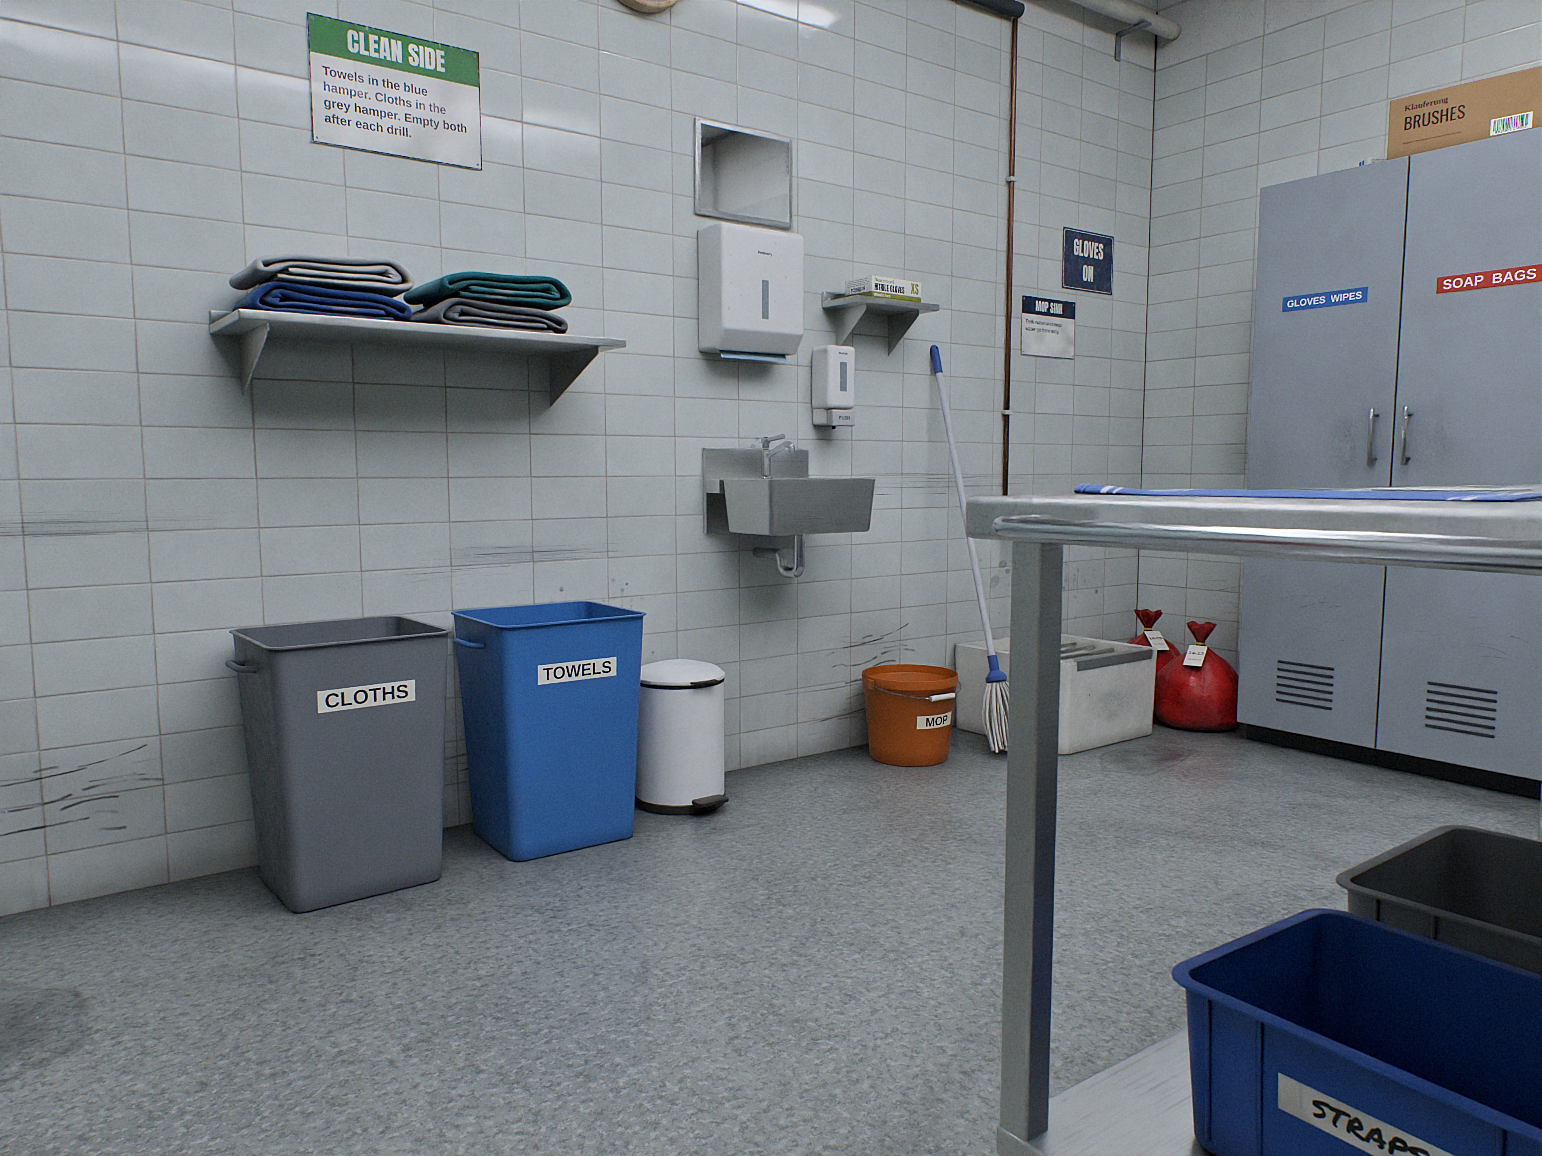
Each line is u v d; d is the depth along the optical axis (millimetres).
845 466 3485
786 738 3433
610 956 2052
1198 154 4133
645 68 2948
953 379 3740
